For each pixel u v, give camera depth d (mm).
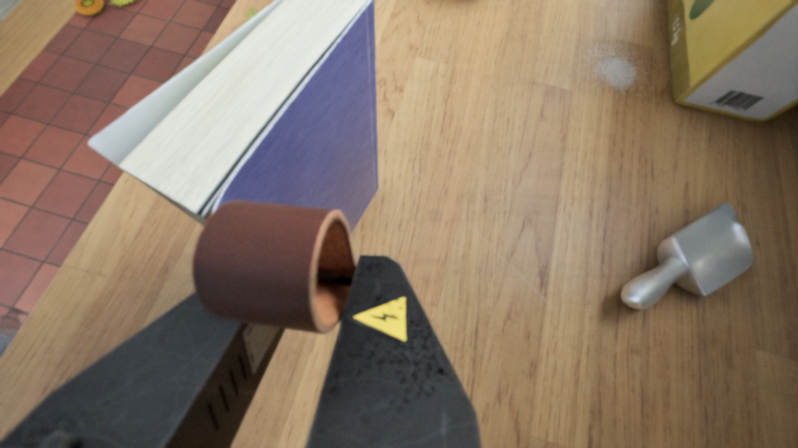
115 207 287
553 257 292
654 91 364
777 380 266
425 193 307
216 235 72
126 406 74
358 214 282
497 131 335
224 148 112
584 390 256
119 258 273
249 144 112
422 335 90
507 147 329
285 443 234
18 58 1424
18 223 1183
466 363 259
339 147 180
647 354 268
